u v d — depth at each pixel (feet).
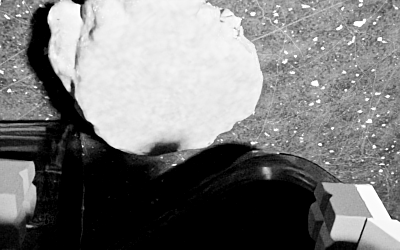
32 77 0.828
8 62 0.800
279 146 1.028
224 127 0.779
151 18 0.617
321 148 1.046
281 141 1.016
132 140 0.757
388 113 0.979
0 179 0.402
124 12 0.616
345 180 1.147
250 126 0.972
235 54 0.684
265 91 0.902
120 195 1.113
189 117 0.748
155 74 0.679
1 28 0.750
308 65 0.862
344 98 0.934
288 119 0.966
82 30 0.645
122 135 0.746
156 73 0.678
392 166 1.120
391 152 1.079
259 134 0.993
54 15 0.656
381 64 0.876
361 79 0.900
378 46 0.843
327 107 0.950
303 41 0.820
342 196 0.437
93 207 1.140
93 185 1.075
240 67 0.701
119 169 1.040
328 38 0.820
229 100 0.741
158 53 0.656
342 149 1.055
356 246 0.429
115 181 1.071
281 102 0.928
